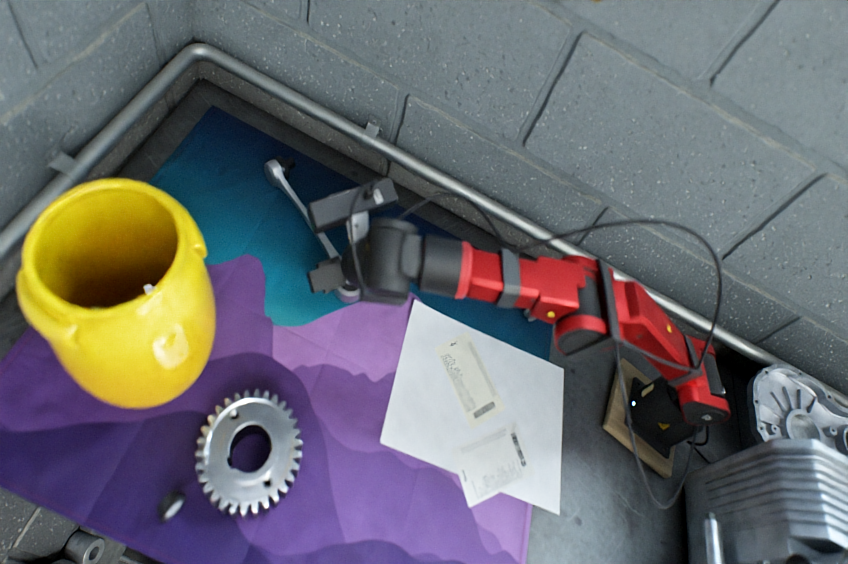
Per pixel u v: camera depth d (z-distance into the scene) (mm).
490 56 667
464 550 618
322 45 743
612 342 533
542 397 764
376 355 708
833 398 812
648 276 853
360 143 808
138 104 689
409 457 652
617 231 807
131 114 678
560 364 807
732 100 606
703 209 725
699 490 720
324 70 772
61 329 412
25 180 572
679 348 610
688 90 617
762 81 580
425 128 787
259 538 553
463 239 871
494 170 801
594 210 791
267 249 734
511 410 735
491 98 711
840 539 545
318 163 847
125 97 694
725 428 856
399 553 592
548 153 745
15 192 564
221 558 533
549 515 677
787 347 864
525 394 756
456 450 677
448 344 754
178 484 553
